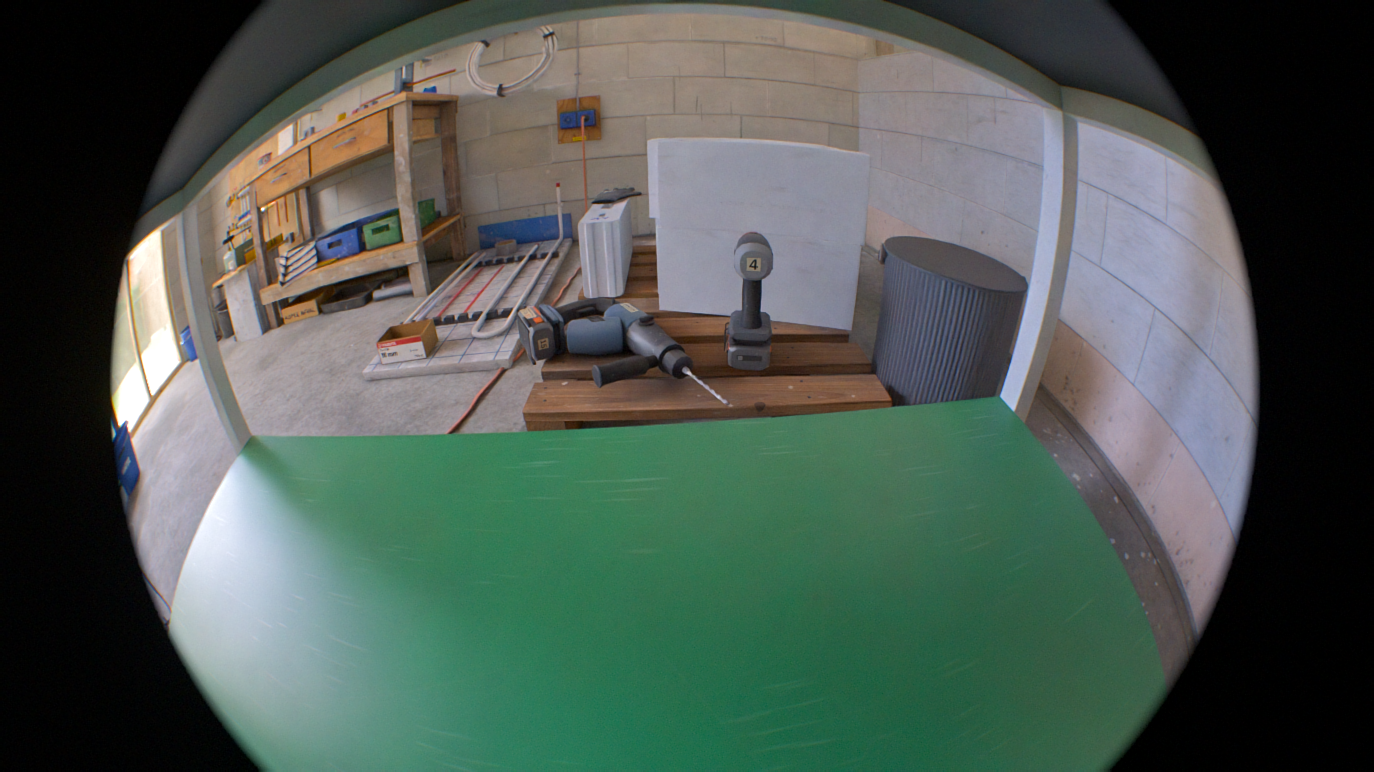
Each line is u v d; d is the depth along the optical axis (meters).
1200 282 0.308
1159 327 0.489
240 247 1.294
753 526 0.393
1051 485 0.390
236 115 0.162
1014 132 0.868
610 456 0.476
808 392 0.781
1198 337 0.345
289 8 0.066
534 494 0.427
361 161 1.558
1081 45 0.126
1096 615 0.226
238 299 1.366
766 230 0.923
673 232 0.976
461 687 0.244
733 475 0.450
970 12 0.199
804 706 0.243
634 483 0.442
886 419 0.518
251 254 1.328
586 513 0.408
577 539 0.381
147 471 0.513
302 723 0.149
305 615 0.254
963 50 0.270
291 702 0.162
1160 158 0.321
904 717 0.218
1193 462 0.359
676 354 0.781
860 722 0.223
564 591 0.333
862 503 0.408
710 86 1.771
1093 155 0.577
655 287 1.214
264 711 0.129
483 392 1.007
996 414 0.515
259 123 0.218
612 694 0.257
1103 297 0.687
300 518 0.356
